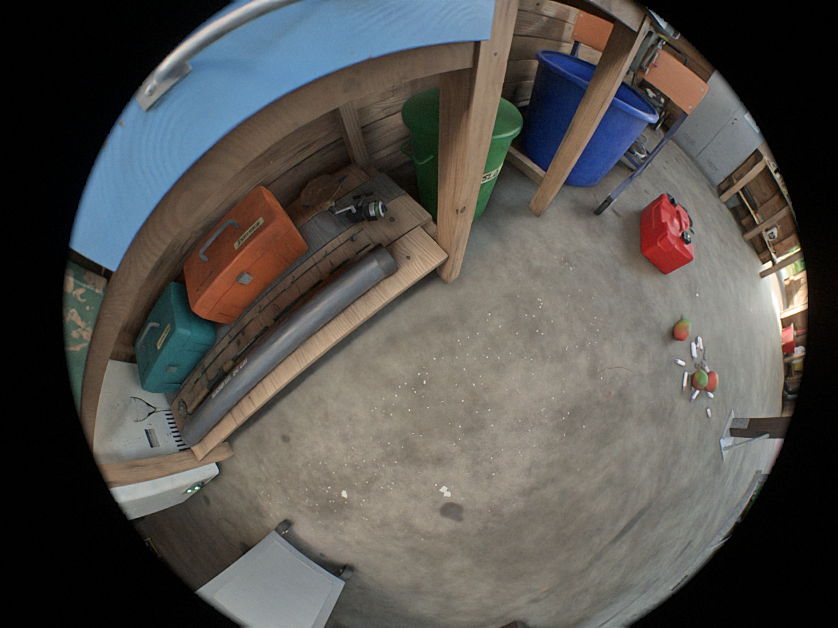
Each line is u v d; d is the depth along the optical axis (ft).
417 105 1.514
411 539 1.847
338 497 1.975
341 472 2.062
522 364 2.366
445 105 0.750
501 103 1.528
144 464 0.679
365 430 2.195
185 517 1.483
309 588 1.042
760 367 2.082
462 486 2.040
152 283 1.361
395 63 0.386
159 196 0.210
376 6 0.176
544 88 1.914
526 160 2.367
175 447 1.390
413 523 1.912
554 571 1.591
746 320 2.446
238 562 0.795
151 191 0.185
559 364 2.359
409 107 1.536
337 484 2.020
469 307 2.520
